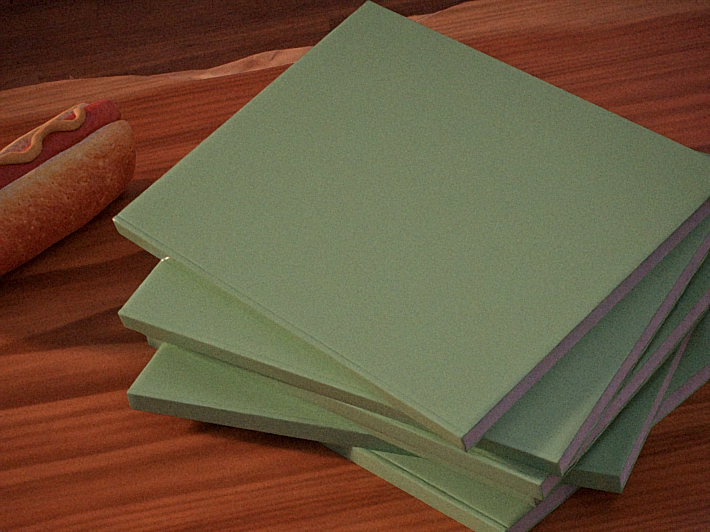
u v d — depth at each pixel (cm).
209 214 92.3
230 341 88.1
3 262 100.1
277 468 88.4
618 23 113.4
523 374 81.3
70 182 102.0
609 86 108.4
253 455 89.3
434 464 85.7
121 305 99.3
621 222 85.3
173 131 111.1
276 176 92.7
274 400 89.0
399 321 84.9
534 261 85.1
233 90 113.6
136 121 112.5
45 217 101.2
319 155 92.9
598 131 89.1
